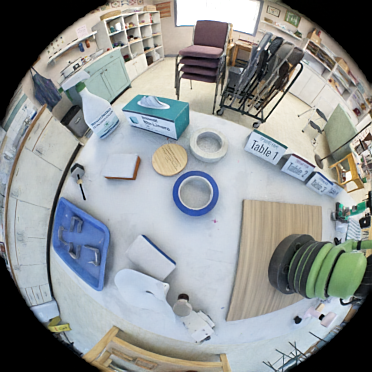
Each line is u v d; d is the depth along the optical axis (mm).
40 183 623
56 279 632
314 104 1566
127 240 270
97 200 295
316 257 135
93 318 559
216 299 231
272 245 262
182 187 311
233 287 241
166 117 273
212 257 265
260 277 238
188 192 308
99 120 285
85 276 206
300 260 171
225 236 280
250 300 218
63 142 842
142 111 281
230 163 334
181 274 252
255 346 495
